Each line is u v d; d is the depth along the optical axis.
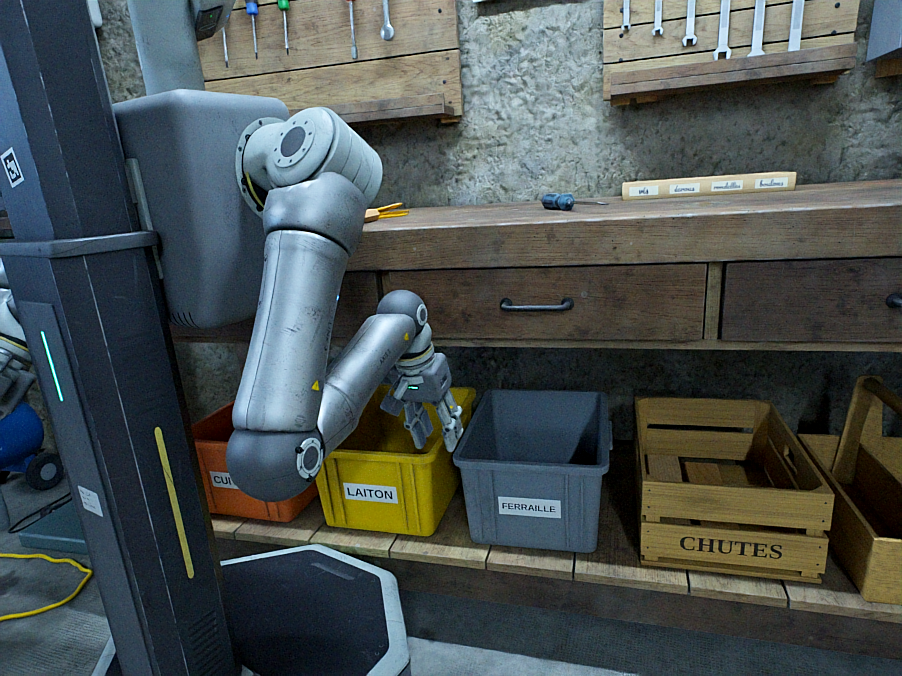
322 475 1.244
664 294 0.891
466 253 0.943
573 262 0.901
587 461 1.463
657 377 1.573
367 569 1.097
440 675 1.171
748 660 1.158
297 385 0.586
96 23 1.653
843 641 0.997
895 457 1.270
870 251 0.792
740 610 1.031
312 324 0.605
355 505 1.250
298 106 1.567
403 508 1.212
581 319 0.937
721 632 1.055
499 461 1.109
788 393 1.497
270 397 0.574
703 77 1.221
